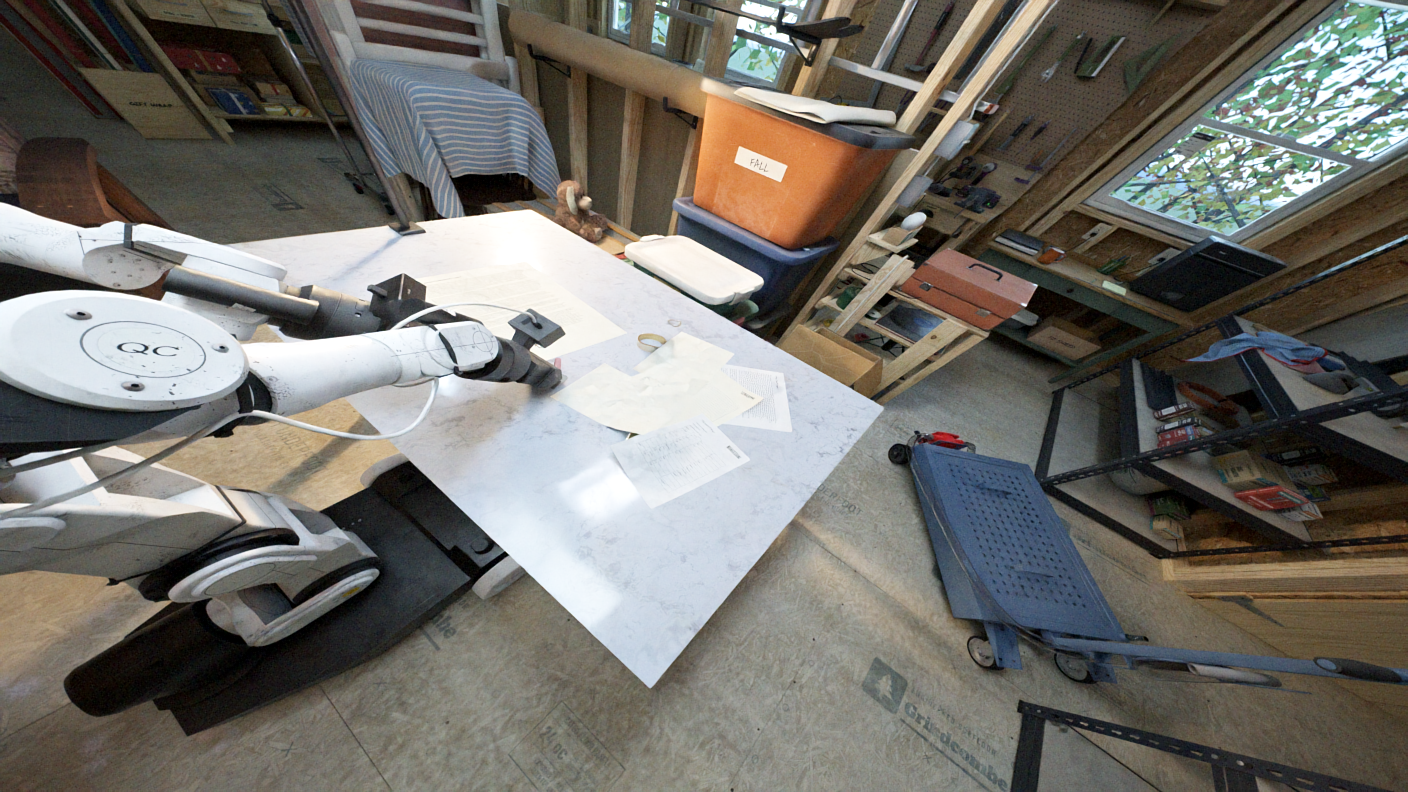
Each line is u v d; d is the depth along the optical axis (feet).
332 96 9.583
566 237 3.580
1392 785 3.895
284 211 6.823
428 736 2.710
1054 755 3.246
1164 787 3.453
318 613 2.449
